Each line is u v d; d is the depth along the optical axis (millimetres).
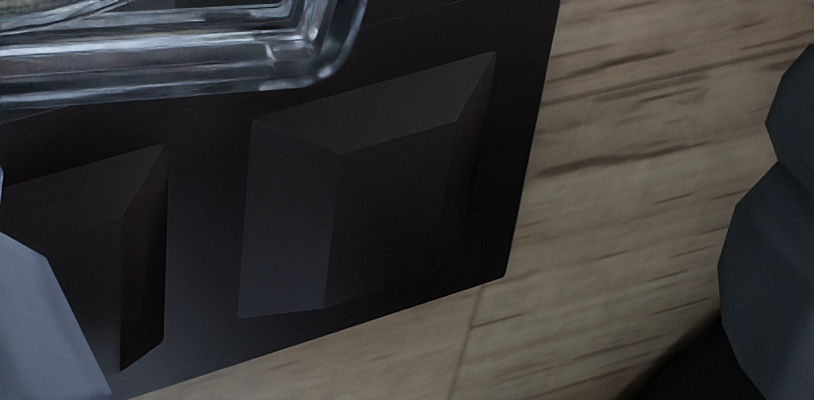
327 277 170
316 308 173
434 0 153
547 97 180
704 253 210
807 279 92
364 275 172
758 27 188
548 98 180
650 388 219
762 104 197
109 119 151
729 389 214
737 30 187
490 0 162
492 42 166
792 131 91
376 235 169
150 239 160
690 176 199
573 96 182
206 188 162
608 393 220
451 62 165
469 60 166
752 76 193
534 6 165
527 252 195
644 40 181
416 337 196
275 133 159
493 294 197
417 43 162
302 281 171
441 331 197
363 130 161
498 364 206
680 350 221
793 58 194
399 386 200
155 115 153
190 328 173
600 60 180
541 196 190
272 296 172
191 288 169
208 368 178
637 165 194
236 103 157
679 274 211
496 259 187
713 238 209
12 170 150
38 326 62
